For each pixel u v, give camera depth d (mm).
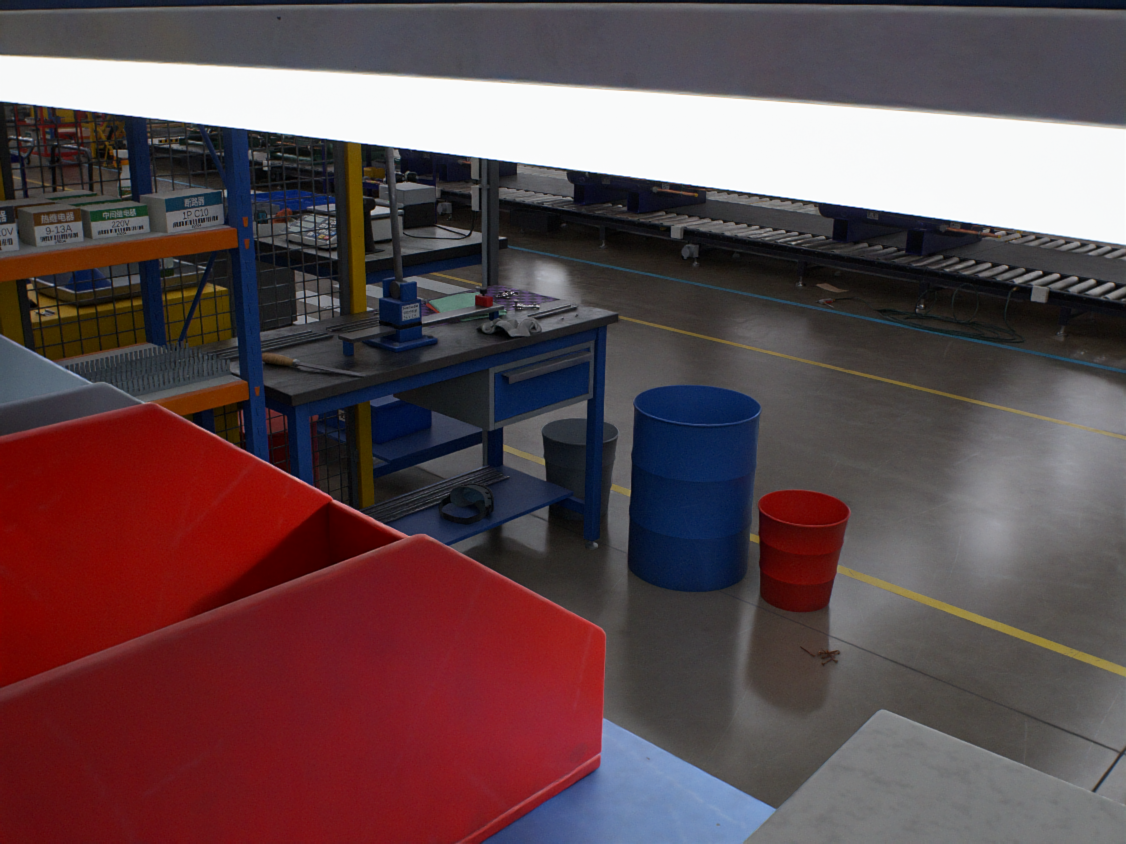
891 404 5268
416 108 451
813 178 339
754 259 8568
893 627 3277
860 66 315
